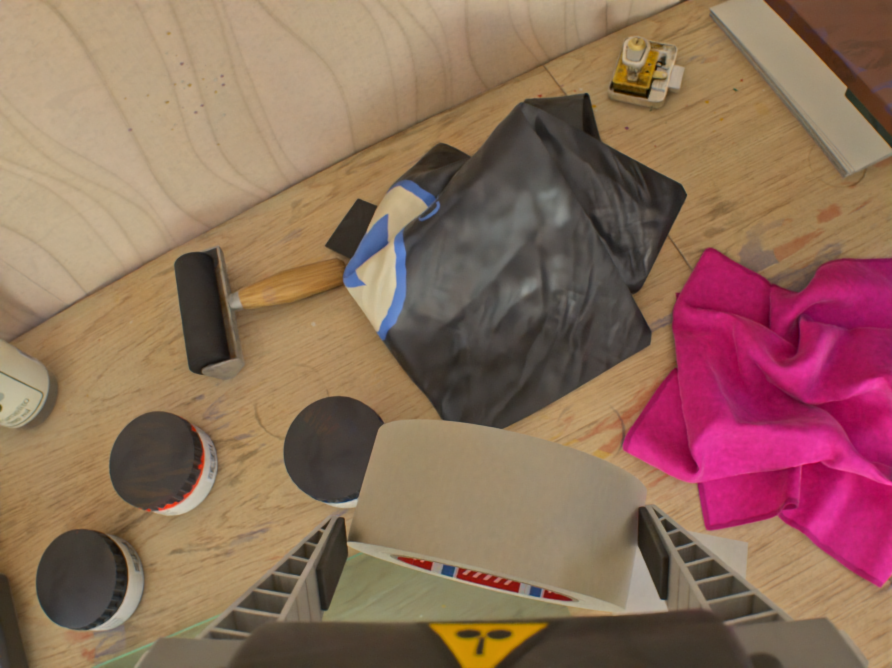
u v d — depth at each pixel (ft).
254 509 1.780
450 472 0.650
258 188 2.091
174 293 2.059
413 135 2.117
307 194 2.104
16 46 1.369
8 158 1.591
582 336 1.743
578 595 0.653
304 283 1.911
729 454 1.586
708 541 0.880
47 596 1.645
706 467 1.598
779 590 1.505
